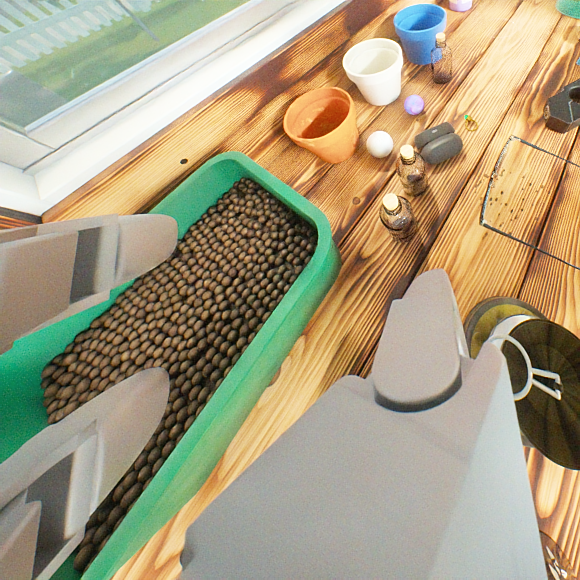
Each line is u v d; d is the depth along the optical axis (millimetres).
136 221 91
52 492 66
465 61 533
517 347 160
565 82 456
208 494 222
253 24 411
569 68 476
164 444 199
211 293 262
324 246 234
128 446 78
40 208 260
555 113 384
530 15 603
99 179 278
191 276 273
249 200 325
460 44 572
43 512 65
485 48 551
